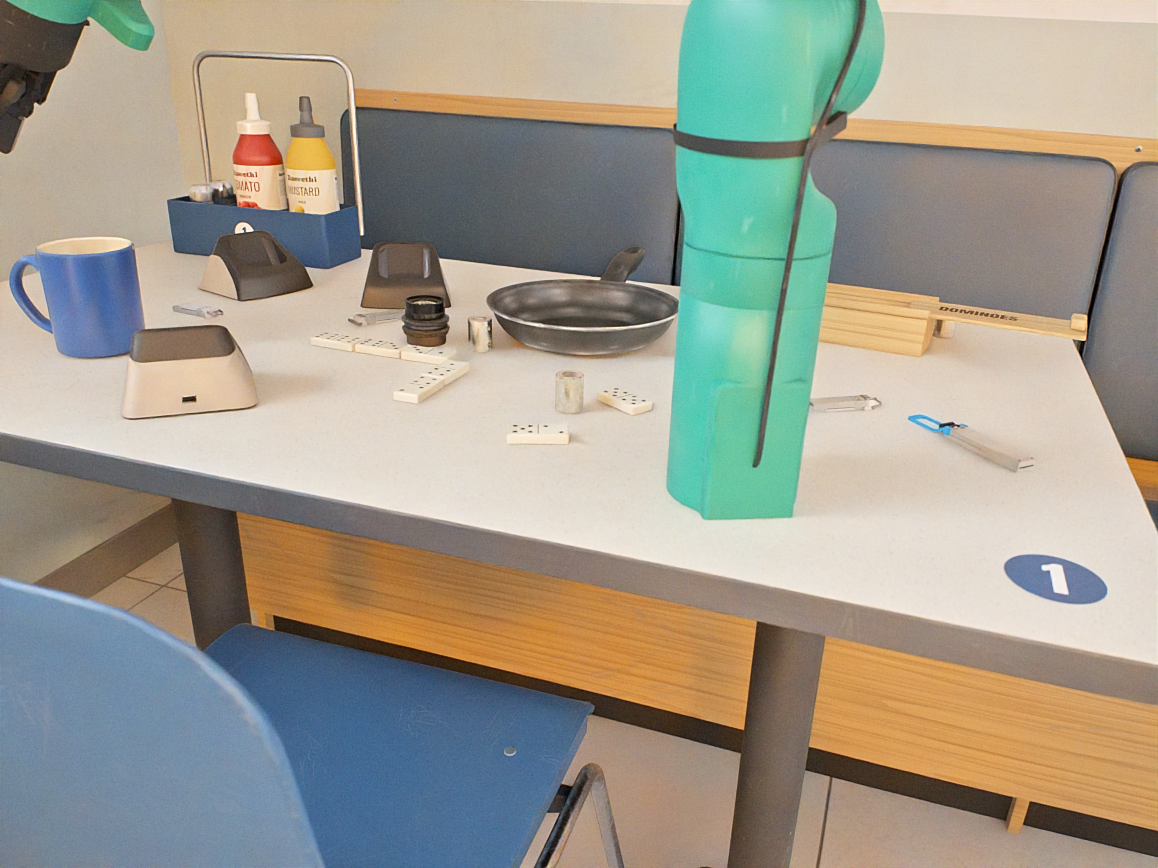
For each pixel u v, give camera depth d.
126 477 0.671
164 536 1.979
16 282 0.854
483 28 1.574
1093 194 1.331
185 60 1.779
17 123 0.771
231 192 1.279
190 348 0.743
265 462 0.666
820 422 0.778
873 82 0.545
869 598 0.528
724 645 1.362
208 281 1.080
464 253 1.671
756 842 1.022
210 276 1.077
